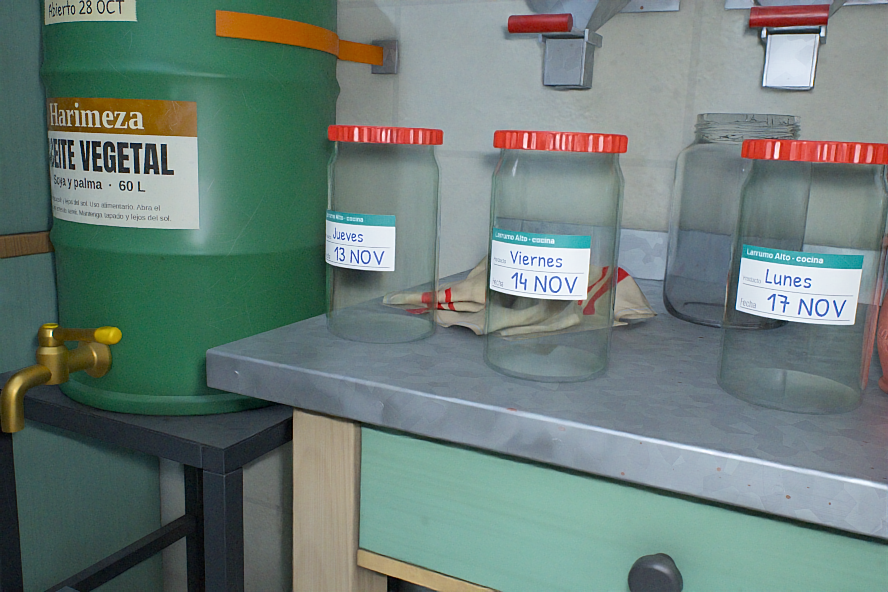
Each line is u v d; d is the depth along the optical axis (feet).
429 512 1.876
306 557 2.051
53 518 4.053
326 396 1.751
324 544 2.017
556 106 3.259
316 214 3.121
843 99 2.789
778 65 2.407
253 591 4.502
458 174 3.509
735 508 1.547
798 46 2.374
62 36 2.753
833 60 2.784
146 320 2.841
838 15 2.755
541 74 3.267
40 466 3.946
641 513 1.637
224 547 2.697
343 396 1.730
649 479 1.445
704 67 2.979
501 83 3.351
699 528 1.586
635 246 3.141
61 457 4.052
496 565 1.815
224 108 2.749
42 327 2.723
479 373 1.784
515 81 3.322
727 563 1.572
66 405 2.969
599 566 1.699
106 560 3.909
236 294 2.895
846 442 1.445
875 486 1.276
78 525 4.201
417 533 1.902
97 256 2.827
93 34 2.678
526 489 1.749
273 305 2.992
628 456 1.456
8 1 3.540
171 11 2.638
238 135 2.789
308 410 1.970
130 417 2.872
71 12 2.702
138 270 2.807
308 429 1.980
